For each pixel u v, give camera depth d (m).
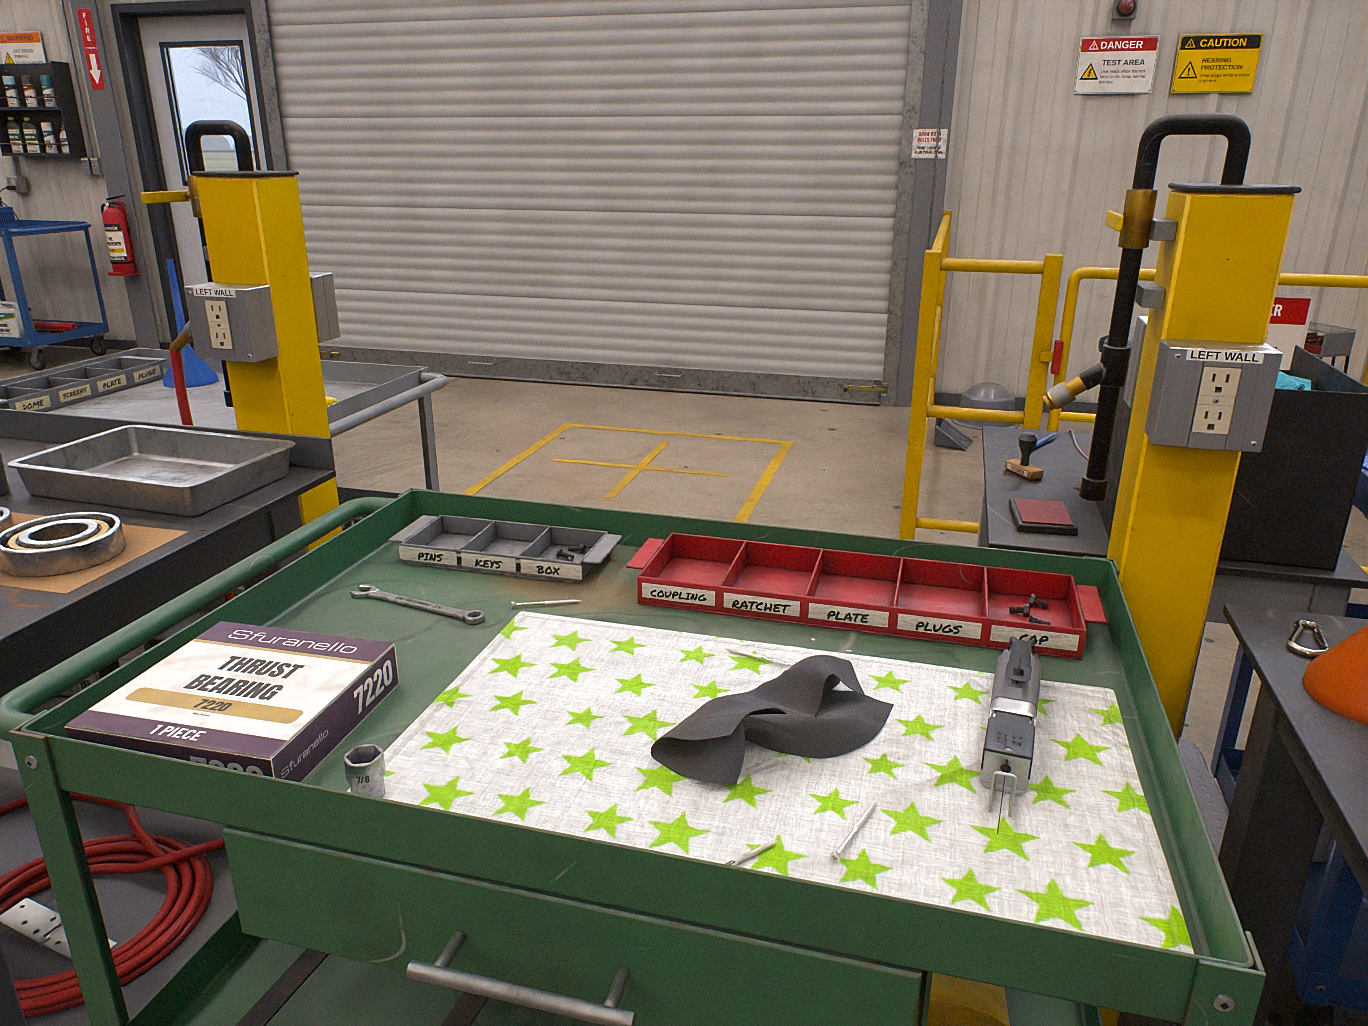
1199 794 1.698
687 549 1.220
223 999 1.004
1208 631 2.876
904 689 0.931
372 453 4.518
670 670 0.962
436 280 5.899
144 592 1.183
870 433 4.871
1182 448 1.063
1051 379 5.233
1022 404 5.296
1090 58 4.663
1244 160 0.992
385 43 5.501
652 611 1.089
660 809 0.760
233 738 0.773
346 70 5.616
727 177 5.240
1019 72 4.770
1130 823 0.747
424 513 1.332
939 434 4.630
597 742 0.845
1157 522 1.097
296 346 1.476
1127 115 4.724
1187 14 4.522
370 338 6.144
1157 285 1.063
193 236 6.483
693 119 5.186
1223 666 2.680
